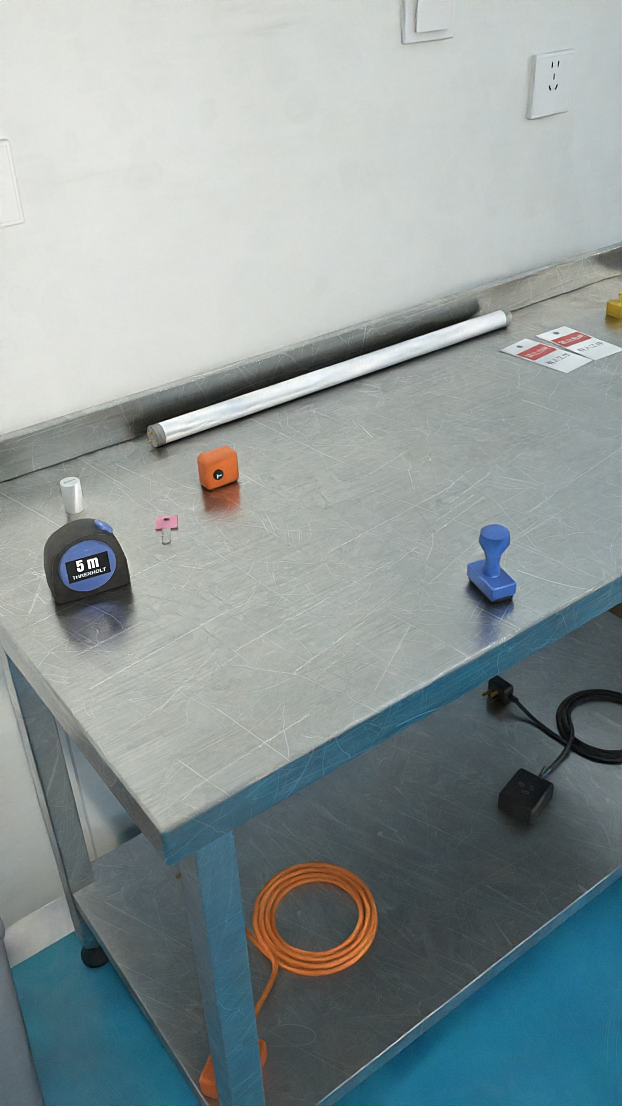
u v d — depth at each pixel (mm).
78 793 1456
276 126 1165
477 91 1325
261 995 1220
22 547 981
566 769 1534
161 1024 1208
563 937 1490
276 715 770
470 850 1411
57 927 1527
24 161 1007
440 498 1035
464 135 1346
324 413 1212
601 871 1374
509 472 1076
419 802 1488
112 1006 1420
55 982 1454
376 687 793
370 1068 1167
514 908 1329
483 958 1268
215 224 1173
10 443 1077
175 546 974
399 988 1237
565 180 1507
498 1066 1331
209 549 968
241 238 1204
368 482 1068
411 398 1240
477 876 1374
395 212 1332
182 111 1086
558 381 1269
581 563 928
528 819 1438
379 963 1267
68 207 1056
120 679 811
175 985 1250
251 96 1128
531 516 1000
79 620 879
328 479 1076
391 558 945
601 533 970
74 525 887
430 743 1590
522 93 1376
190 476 1091
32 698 1173
